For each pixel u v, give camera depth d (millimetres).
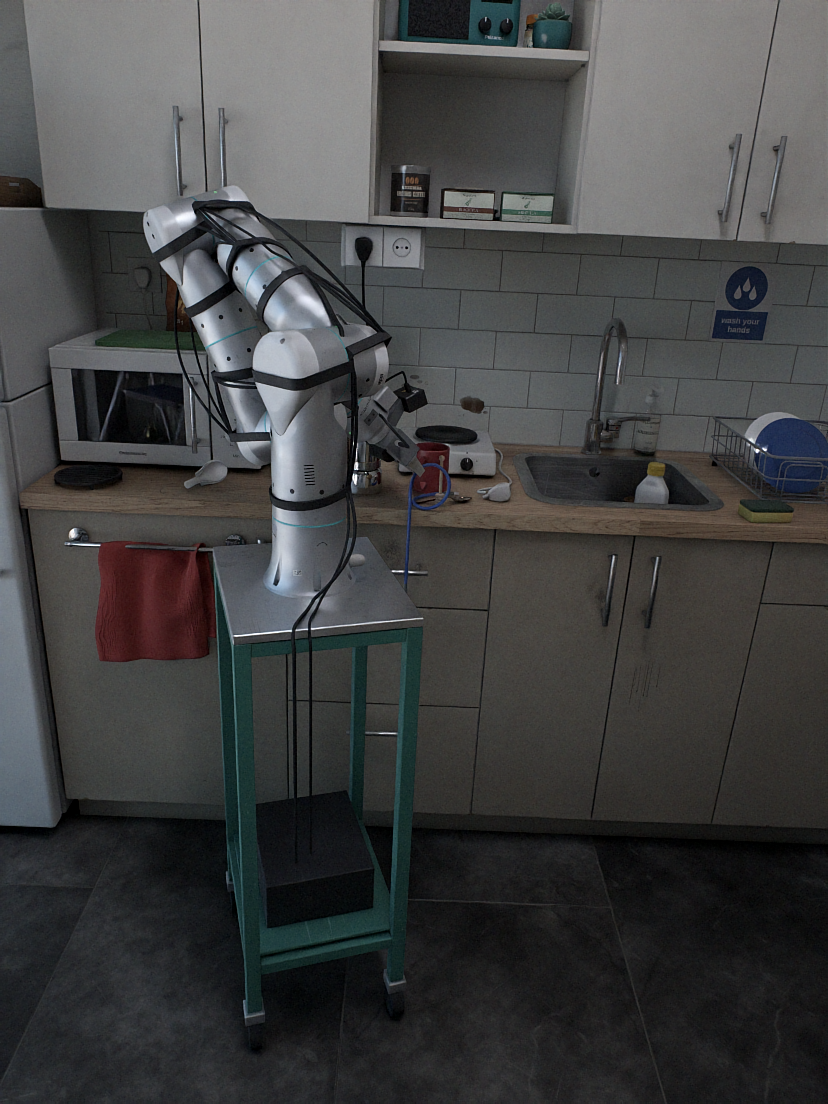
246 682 1286
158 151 1760
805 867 2098
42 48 1691
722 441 2307
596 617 1865
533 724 1971
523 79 1973
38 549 1812
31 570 1857
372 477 1817
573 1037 1630
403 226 1860
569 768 2017
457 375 2244
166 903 1897
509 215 1869
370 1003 1680
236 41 1684
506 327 2196
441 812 2069
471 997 1704
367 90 1716
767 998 1733
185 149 1759
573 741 1988
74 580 1839
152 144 1755
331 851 1622
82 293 2066
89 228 2118
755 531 1763
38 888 1921
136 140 1753
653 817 2071
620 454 2255
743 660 1904
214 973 1729
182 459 1917
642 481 2026
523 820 2157
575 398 2265
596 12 1679
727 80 1705
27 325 1778
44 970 1717
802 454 1904
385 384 2254
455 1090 1520
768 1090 1547
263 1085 1513
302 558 1373
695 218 1803
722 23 1668
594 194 1787
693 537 1769
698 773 2021
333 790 2046
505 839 2143
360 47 1687
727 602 1850
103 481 1783
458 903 1936
